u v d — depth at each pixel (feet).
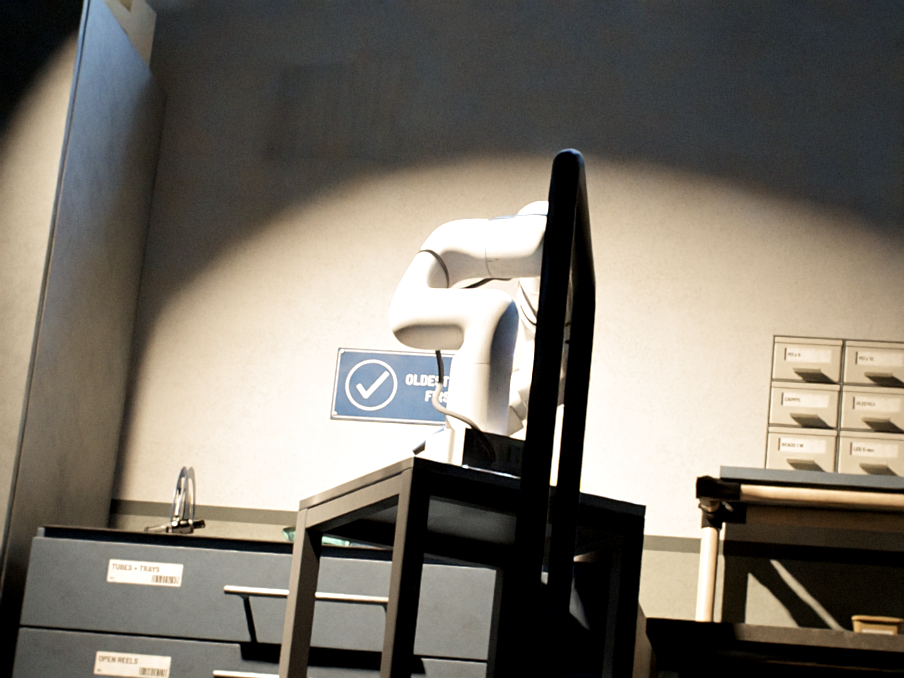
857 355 12.824
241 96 14.446
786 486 12.665
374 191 14.164
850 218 13.719
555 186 6.258
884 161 13.782
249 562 11.900
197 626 11.848
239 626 11.819
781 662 11.106
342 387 13.857
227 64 14.516
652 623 11.140
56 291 12.762
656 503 13.430
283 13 14.556
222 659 11.786
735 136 13.947
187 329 14.093
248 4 14.604
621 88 14.124
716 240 13.793
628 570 10.569
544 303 6.174
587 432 13.594
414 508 10.202
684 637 11.145
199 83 14.507
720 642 11.174
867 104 13.888
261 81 14.455
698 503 13.136
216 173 14.334
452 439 10.794
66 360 12.969
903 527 13.020
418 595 10.131
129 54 13.721
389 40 14.411
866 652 11.051
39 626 11.965
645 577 13.325
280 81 14.437
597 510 10.569
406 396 13.789
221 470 13.832
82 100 12.999
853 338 13.528
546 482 6.059
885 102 13.877
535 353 6.151
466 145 14.162
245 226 14.217
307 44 14.478
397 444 13.729
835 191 13.774
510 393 11.097
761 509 13.145
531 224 11.652
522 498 6.050
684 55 14.125
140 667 11.831
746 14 14.141
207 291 14.140
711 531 13.148
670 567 13.321
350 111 14.322
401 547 10.159
